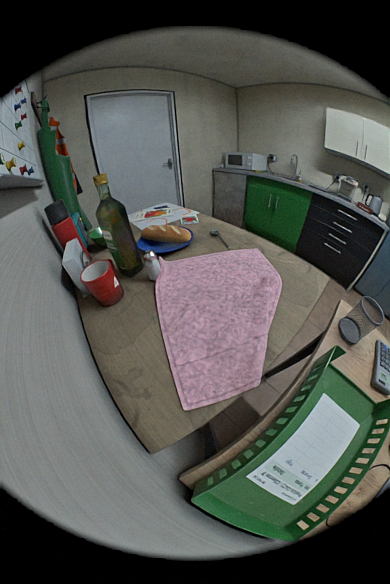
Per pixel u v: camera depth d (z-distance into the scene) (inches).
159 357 10.68
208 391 8.79
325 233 46.78
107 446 4.20
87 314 13.48
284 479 3.62
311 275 15.66
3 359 2.40
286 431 6.40
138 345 11.35
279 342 10.82
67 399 4.67
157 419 7.64
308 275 15.67
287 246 68.24
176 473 5.73
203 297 14.09
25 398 2.40
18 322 4.29
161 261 16.11
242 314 12.08
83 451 2.79
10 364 2.64
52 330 7.29
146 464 4.91
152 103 29.22
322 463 3.56
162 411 8.03
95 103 17.82
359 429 4.24
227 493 3.62
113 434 5.48
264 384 32.27
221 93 32.62
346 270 45.86
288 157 50.63
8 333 3.30
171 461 7.05
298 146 42.08
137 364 10.30
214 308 13.20
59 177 18.95
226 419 27.44
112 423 6.37
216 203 83.73
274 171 62.47
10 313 3.90
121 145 39.50
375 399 5.40
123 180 51.64
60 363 6.16
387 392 4.92
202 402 8.30
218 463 5.58
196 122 44.55
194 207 82.16
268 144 52.47
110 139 34.88
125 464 3.82
